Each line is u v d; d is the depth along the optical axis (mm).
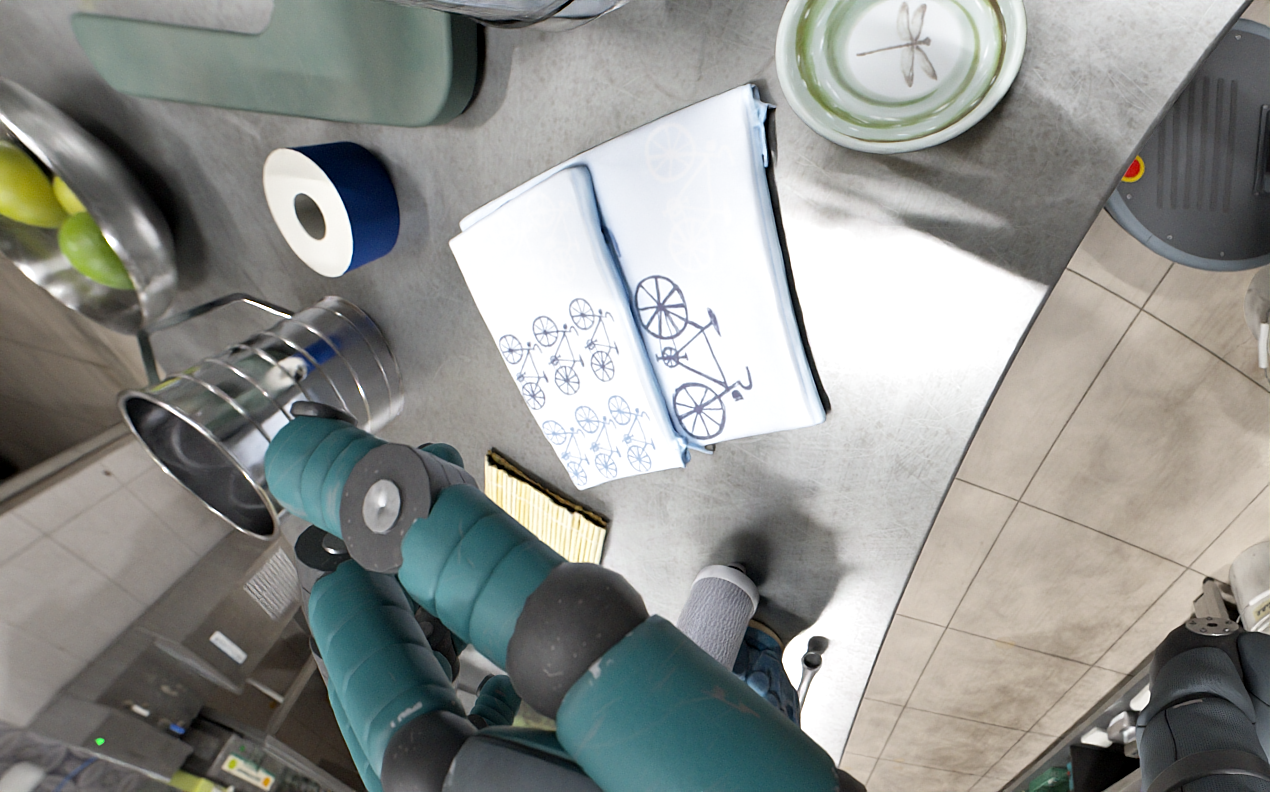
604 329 169
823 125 124
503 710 81
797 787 61
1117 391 1131
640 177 120
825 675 450
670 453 230
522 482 222
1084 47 123
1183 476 1346
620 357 183
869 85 121
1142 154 570
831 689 470
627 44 74
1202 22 112
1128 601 1746
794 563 338
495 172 87
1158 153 568
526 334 150
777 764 59
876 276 198
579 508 260
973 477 1293
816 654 421
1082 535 1492
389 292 94
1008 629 1811
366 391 109
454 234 97
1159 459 1297
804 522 310
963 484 1307
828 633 403
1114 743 2396
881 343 226
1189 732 222
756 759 57
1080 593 1694
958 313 219
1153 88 139
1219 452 1287
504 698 82
